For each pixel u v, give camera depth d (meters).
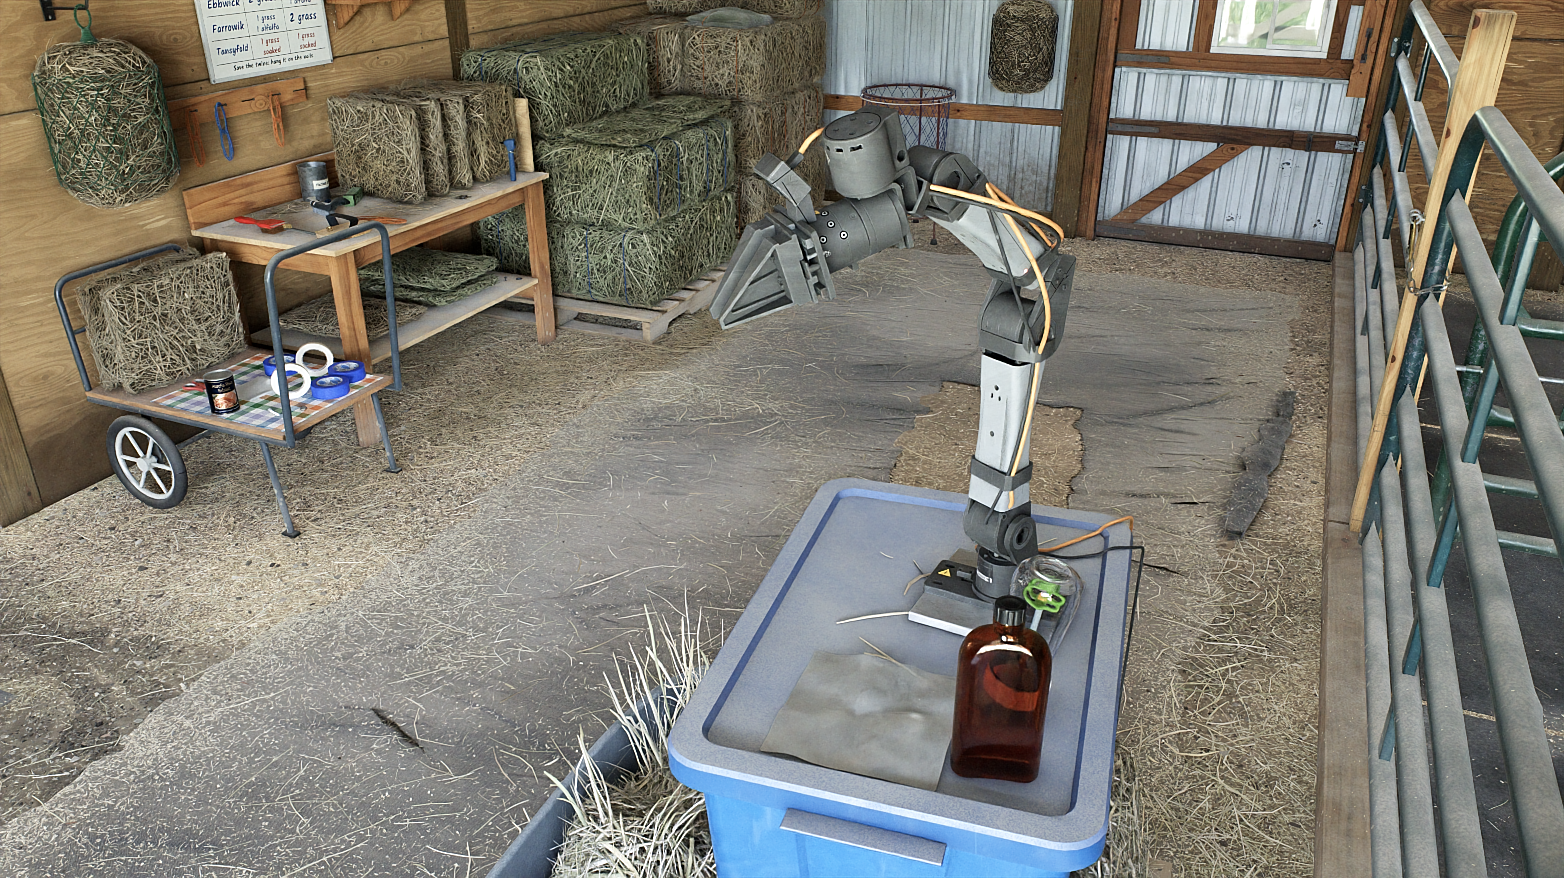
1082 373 4.862
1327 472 3.949
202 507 3.820
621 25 6.058
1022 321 1.323
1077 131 6.447
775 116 6.040
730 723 1.321
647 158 4.976
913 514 1.758
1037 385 1.379
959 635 1.476
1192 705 2.905
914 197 1.148
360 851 2.464
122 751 2.750
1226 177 6.306
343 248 3.903
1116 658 1.416
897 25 6.794
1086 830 1.159
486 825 2.533
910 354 5.058
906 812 1.185
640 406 4.552
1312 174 6.136
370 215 4.282
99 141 3.491
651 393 4.667
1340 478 3.810
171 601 3.322
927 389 4.711
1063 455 4.167
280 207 4.386
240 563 3.507
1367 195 5.862
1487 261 2.376
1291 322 5.431
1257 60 5.986
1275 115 6.099
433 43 5.096
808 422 4.419
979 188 1.180
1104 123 6.373
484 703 2.906
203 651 3.108
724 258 5.840
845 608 1.530
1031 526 1.453
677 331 5.316
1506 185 5.837
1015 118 6.692
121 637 3.164
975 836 1.168
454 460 4.128
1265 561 3.521
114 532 3.673
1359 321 4.938
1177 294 5.793
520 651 3.107
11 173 3.513
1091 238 6.650
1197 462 4.110
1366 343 4.704
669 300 5.329
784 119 6.177
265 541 3.624
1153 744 2.773
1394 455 3.233
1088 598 1.552
